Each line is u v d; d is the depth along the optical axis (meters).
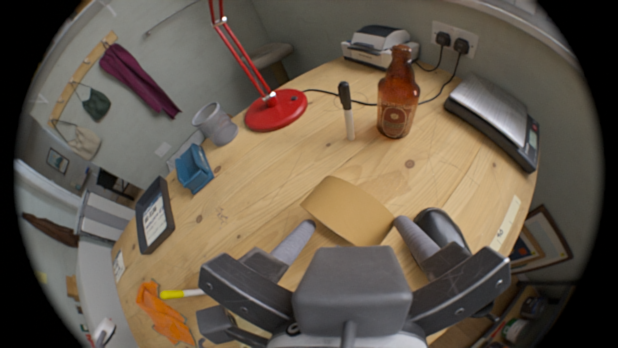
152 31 0.478
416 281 0.179
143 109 0.809
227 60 0.988
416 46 0.347
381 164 0.282
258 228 0.281
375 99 0.360
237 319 0.147
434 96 0.319
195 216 0.327
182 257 0.285
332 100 0.390
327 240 0.245
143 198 0.388
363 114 0.345
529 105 0.183
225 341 0.062
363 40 0.368
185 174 0.363
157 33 0.513
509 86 0.214
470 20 0.169
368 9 0.379
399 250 0.210
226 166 0.371
